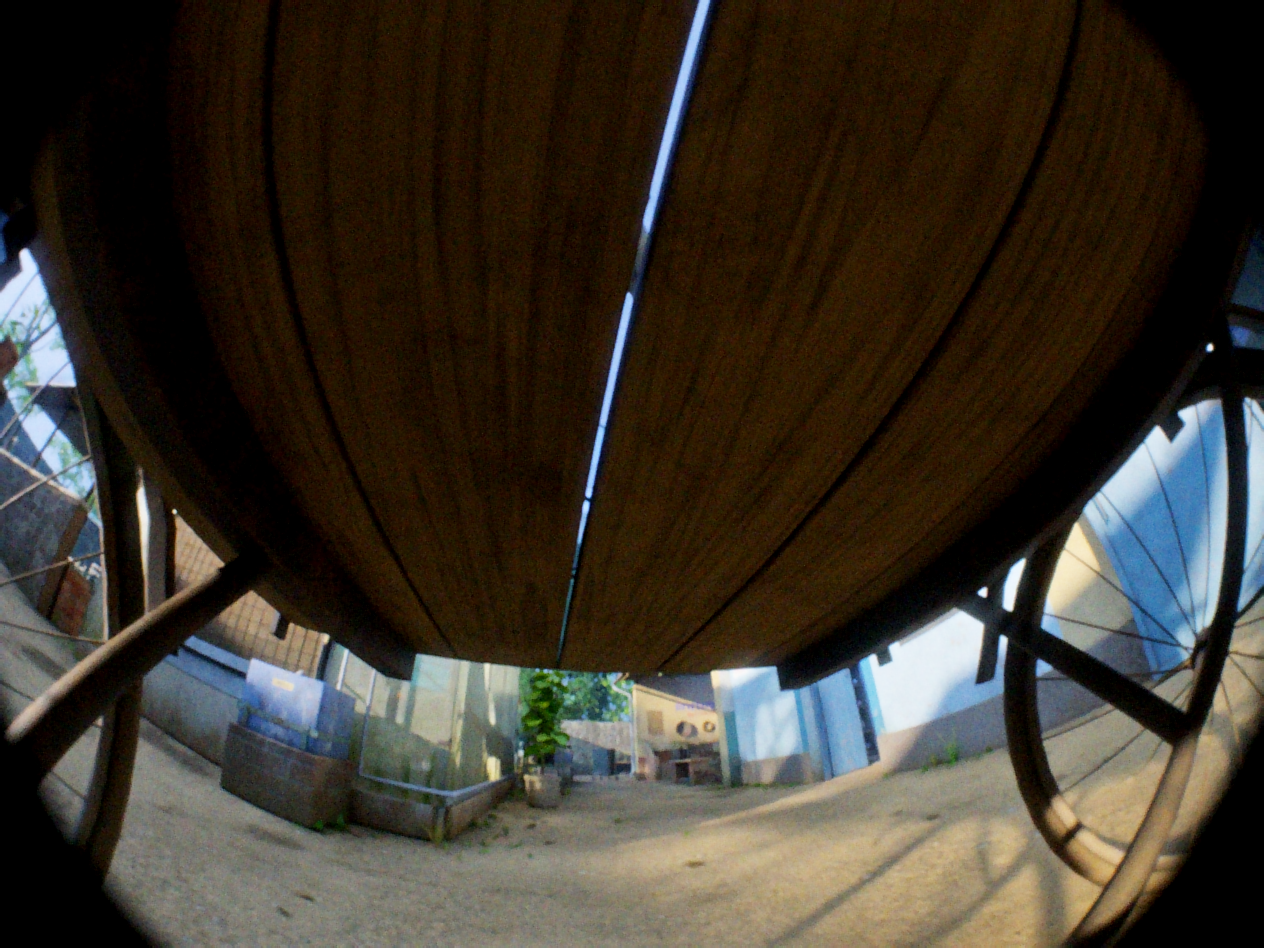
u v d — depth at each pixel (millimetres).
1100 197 65
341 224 93
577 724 13269
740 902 605
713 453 179
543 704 3318
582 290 120
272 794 749
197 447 111
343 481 185
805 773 2986
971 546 259
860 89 69
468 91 71
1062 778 484
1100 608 998
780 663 514
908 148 80
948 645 1980
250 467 152
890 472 195
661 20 60
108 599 142
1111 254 81
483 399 151
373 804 1116
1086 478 159
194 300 93
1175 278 67
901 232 101
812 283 118
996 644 400
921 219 97
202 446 114
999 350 133
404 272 109
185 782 485
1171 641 467
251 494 154
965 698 1712
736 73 71
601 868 1015
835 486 206
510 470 183
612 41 65
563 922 529
